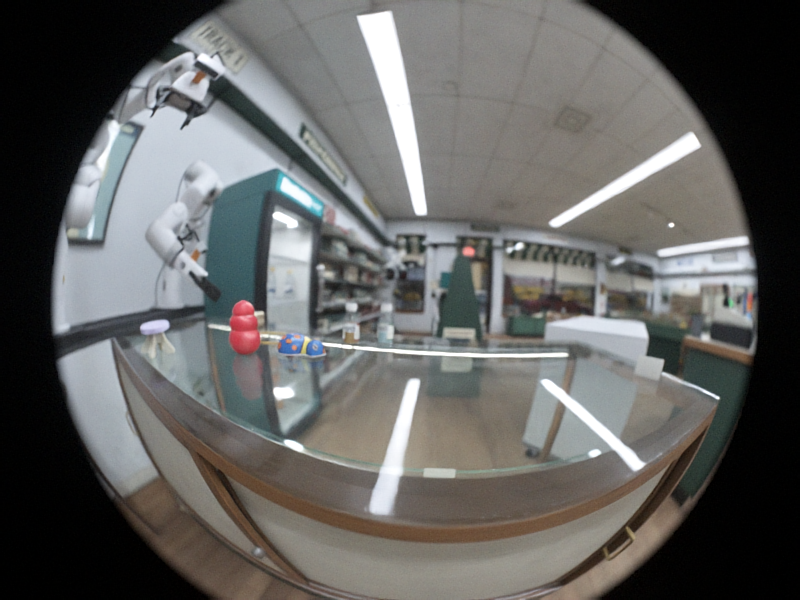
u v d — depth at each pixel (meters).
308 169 1.985
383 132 2.285
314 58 0.933
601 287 5.207
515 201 4.076
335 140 2.392
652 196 1.830
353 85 1.403
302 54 0.841
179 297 0.588
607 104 0.824
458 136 2.278
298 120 1.604
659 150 0.831
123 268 0.399
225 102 0.683
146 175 0.393
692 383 0.348
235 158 1.044
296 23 0.438
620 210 2.927
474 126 2.019
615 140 1.271
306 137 1.837
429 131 2.236
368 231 4.544
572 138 1.668
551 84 0.984
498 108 1.604
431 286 5.957
